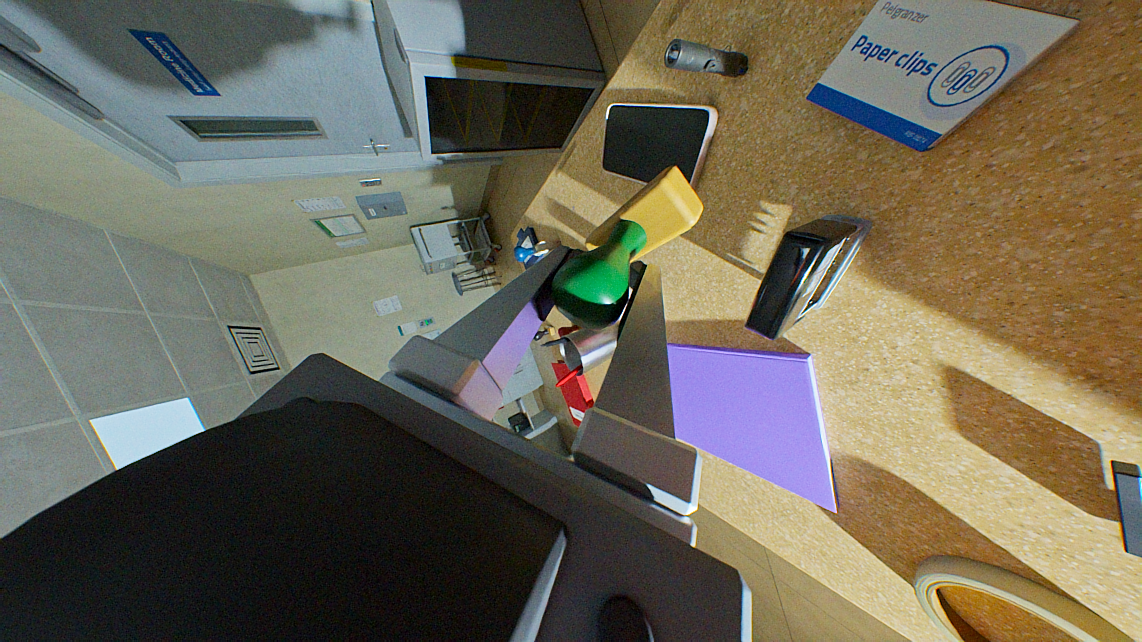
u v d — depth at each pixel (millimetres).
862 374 212
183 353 1854
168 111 1284
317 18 1144
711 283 296
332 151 1840
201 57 1136
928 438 193
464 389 66
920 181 159
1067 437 147
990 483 176
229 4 1018
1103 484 143
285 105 1442
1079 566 158
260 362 2552
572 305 86
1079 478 148
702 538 1791
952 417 180
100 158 1285
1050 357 143
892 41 140
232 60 1182
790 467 280
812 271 158
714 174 255
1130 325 124
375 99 1585
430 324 3673
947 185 152
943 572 198
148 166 1393
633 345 73
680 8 233
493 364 77
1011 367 155
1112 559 148
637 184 336
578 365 495
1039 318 142
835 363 225
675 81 257
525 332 91
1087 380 137
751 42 202
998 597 178
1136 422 130
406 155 2083
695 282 313
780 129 204
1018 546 175
